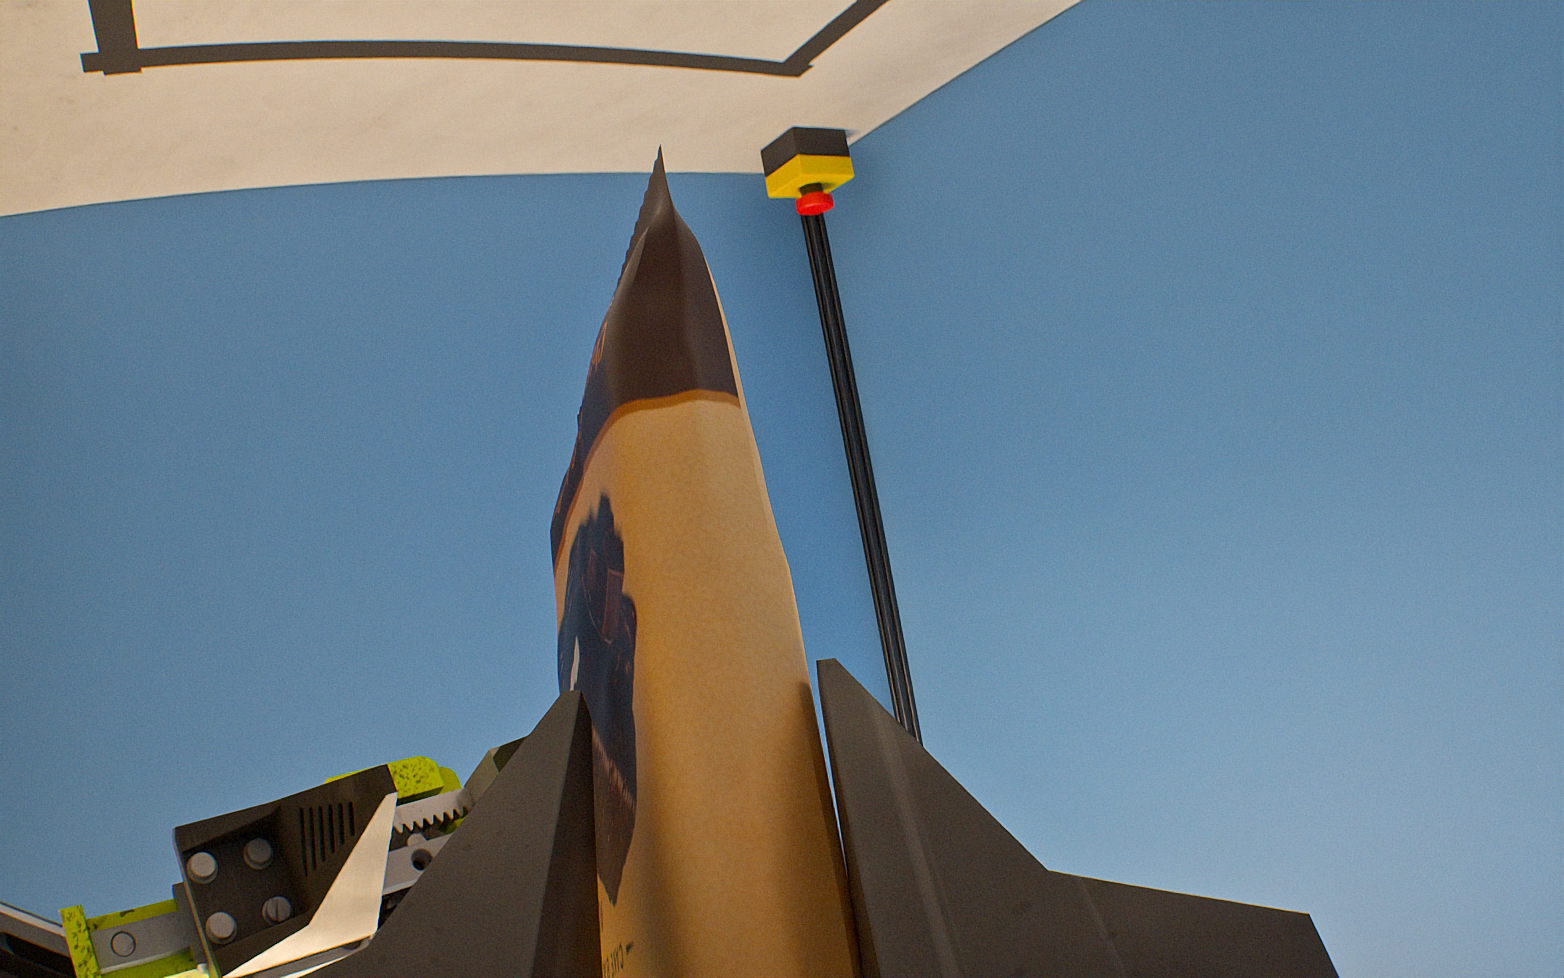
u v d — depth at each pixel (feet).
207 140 2.126
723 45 2.393
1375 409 1.990
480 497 2.840
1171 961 0.232
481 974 0.245
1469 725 1.879
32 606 2.074
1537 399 1.671
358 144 2.440
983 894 0.264
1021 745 3.155
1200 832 2.571
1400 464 1.958
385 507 2.674
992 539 3.126
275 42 1.795
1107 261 2.560
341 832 0.557
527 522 2.917
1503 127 1.619
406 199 2.777
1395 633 2.019
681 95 2.664
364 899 0.591
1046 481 2.890
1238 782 2.445
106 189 2.178
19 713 2.019
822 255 3.565
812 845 0.347
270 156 2.340
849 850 0.317
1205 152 2.238
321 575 2.549
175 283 2.367
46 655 2.082
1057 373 2.783
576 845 0.330
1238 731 2.428
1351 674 2.128
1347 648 2.130
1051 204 2.686
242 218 2.487
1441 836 1.952
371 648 2.609
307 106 2.132
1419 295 1.855
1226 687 2.446
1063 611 2.912
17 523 2.069
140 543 2.265
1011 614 3.105
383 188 2.737
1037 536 2.957
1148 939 0.239
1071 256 2.662
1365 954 2.141
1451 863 1.931
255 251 2.505
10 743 1.993
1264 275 2.171
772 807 0.347
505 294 2.939
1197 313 2.351
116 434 2.249
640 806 0.364
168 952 0.578
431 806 0.813
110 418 2.242
